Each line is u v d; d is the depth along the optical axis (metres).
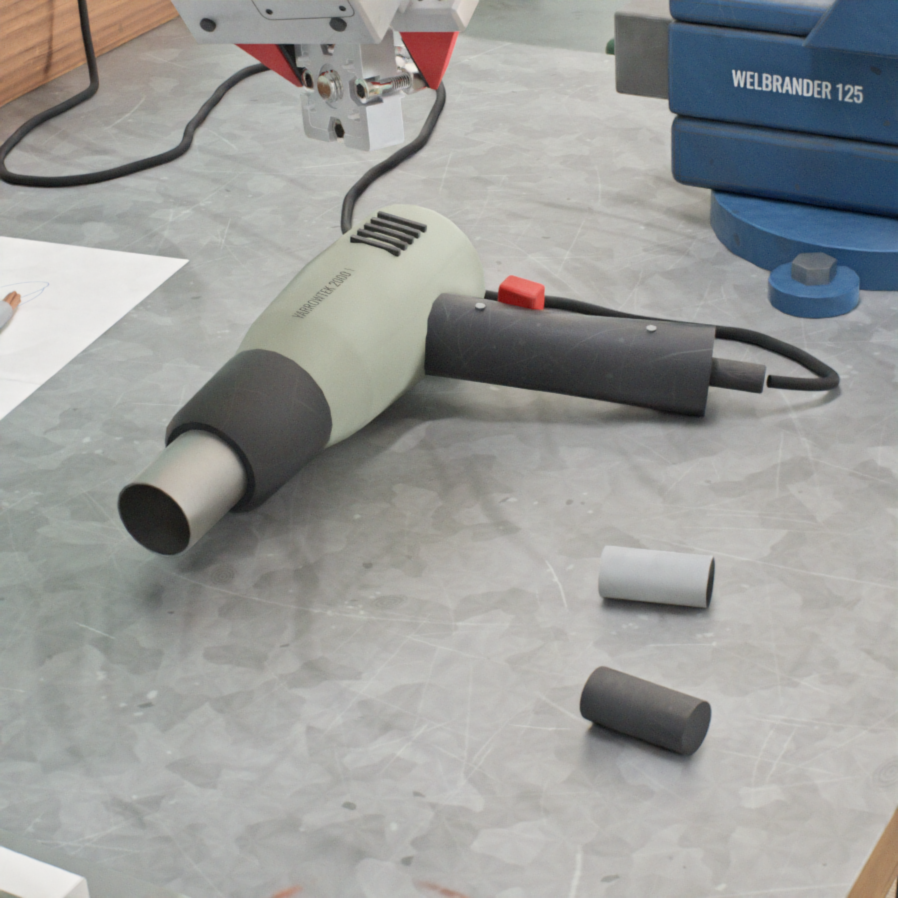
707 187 1.104
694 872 0.653
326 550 0.843
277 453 0.852
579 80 1.339
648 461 0.895
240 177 1.215
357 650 0.778
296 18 0.746
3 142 1.289
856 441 0.901
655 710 0.704
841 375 0.957
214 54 1.423
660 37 1.096
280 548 0.846
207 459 0.835
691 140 1.095
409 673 0.763
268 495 0.857
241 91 1.351
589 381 0.918
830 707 0.729
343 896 0.651
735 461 0.891
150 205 1.183
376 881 0.657
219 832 0.683
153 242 1.135
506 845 0.671
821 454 0.893
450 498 0.876
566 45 1.722
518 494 0.876
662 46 1.098
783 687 0.742
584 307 1.026
